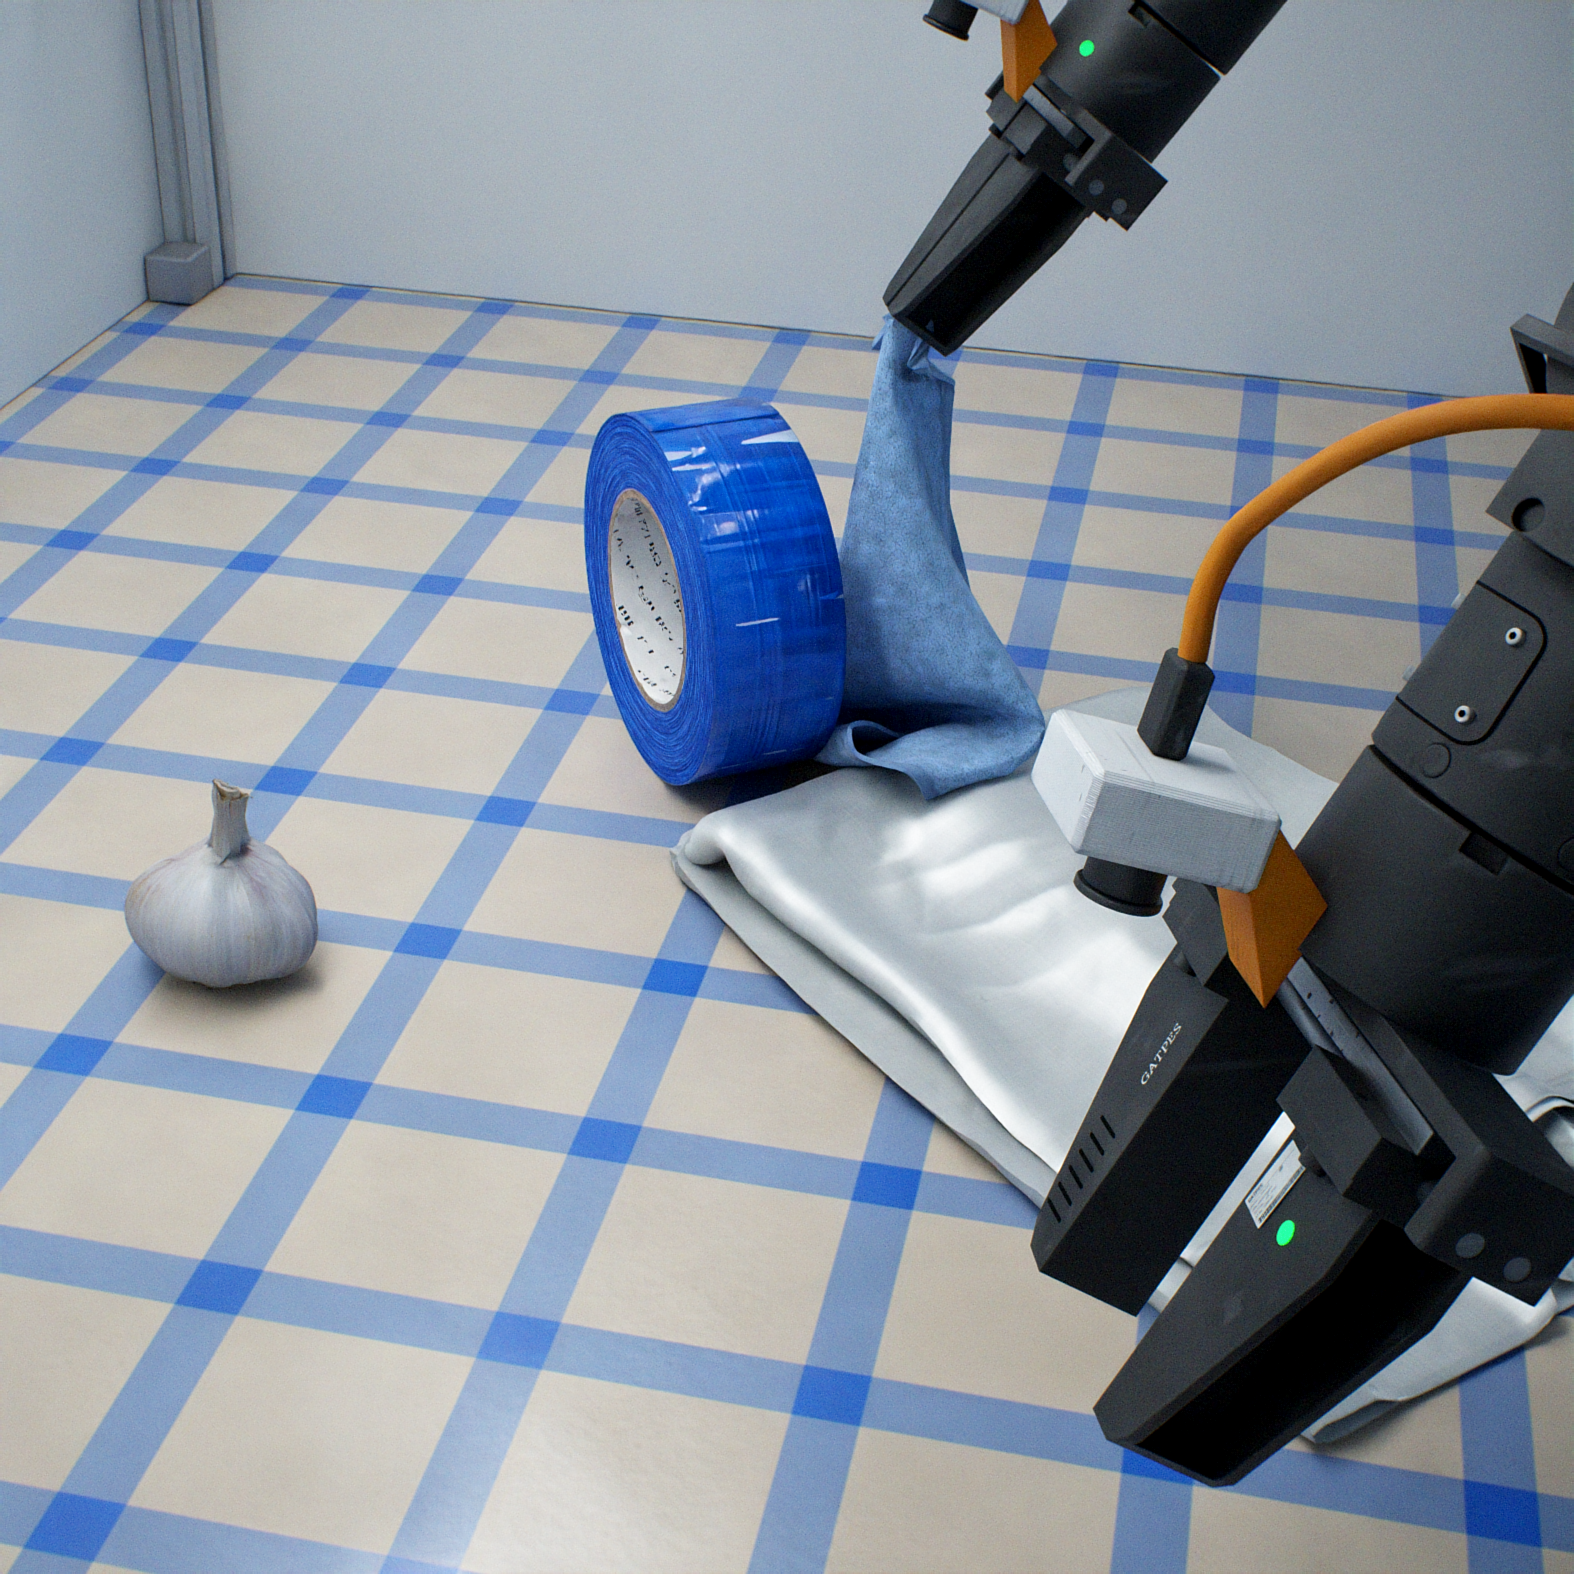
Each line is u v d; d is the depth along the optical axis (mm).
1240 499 1128
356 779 880
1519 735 407
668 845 847
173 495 1095
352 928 796
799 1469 595
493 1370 621
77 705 922
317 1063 732
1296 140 1203
